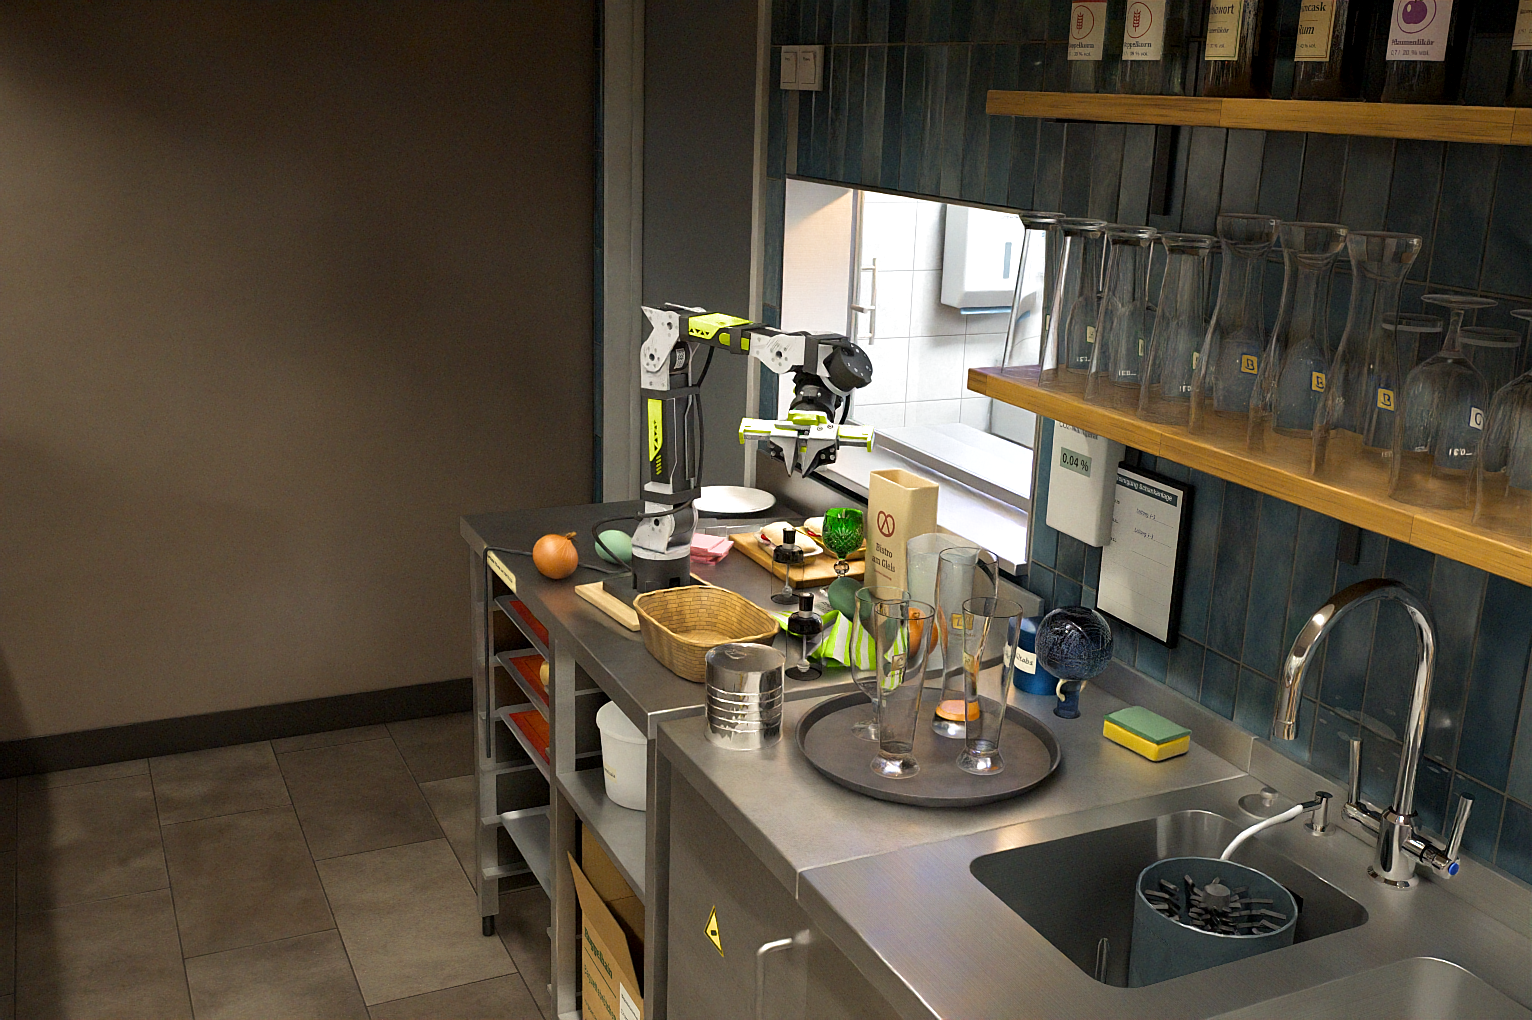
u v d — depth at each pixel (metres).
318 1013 2.834
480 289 3.912
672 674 2.148
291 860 3.377
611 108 3.818
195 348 3.645
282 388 3.759
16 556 3.592
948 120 2.406
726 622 2.286
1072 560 2.211
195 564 3.779
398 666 4.084
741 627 2.254
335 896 3.237
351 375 3.825
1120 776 1.876
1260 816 1.773
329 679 4.009
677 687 2.102
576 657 2.283
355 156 3.690
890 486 2.423
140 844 3.423
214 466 3.737
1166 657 2.039
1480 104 1.521
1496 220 1.516
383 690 4.077
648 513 2.362
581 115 3.908
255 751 3.908
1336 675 1.765
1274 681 1.861
